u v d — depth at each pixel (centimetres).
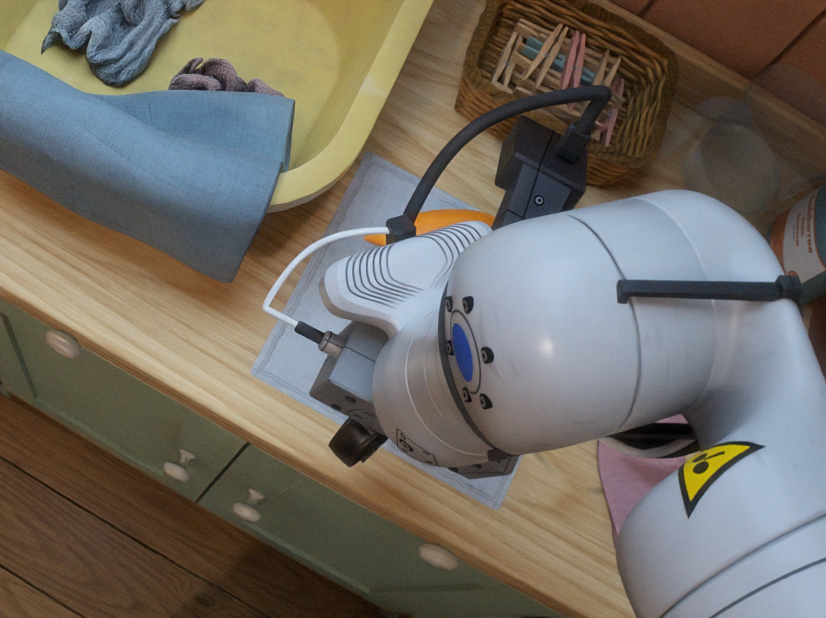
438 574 92.4
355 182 71.7
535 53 71.1
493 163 72.3
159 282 68.6
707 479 18.9
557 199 42.3
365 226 70.1
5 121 57.8
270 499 106.2
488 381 24.6
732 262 22.8
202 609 138.6
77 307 67.9
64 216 70.9
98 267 69.2
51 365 109.6
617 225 24.3
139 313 67.7
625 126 72.7
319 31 77.1
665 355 22.6
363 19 72.4
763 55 67.9
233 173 54.8
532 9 74.3
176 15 76.3
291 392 64.9
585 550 59.5
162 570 141.3
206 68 73.7
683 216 24.1
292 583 139.9
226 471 101.3
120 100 69.8
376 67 59.2
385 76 58.9
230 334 66.9
